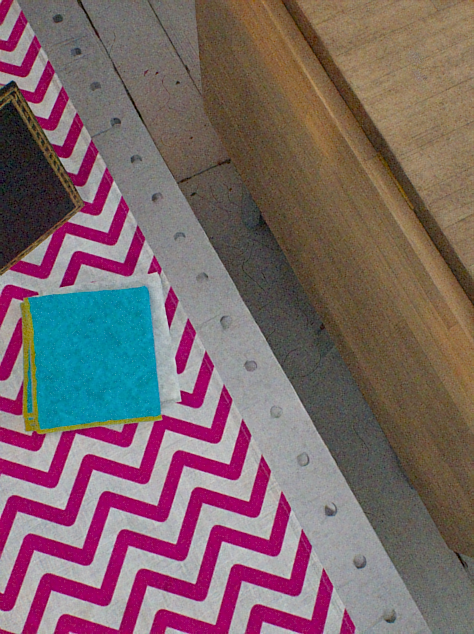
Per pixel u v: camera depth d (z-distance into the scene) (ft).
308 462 1.772
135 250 1.920
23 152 1.520
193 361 1.829
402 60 1.890
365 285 2.352
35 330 1.797
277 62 2.147
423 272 1.822
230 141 3.320
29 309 1.800
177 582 1.663
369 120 1.850
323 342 4.263
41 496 1.714
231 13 2.361
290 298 4.825
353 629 1.643
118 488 1.725
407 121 1.832
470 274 1.710
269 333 4.744
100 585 1.656
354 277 2.430
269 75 2.282
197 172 5.102
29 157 1.554
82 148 2.011
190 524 1.704
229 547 1.691
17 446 1.749
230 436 1.772
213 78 3.051
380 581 1.680
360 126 1.925
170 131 5.200
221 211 5.012
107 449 1.754
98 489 1.723
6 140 1.439
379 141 1.851
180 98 5.290
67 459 1.743
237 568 1.677
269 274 4.875
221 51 2.713
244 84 2.620
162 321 1.825
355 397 4.627
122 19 5.494
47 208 1.792
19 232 1.776
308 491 1.740
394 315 2.209
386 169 1.872
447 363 1.963
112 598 1.649
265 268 4.888
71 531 1.692
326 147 2.083
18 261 1.896
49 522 1.696
